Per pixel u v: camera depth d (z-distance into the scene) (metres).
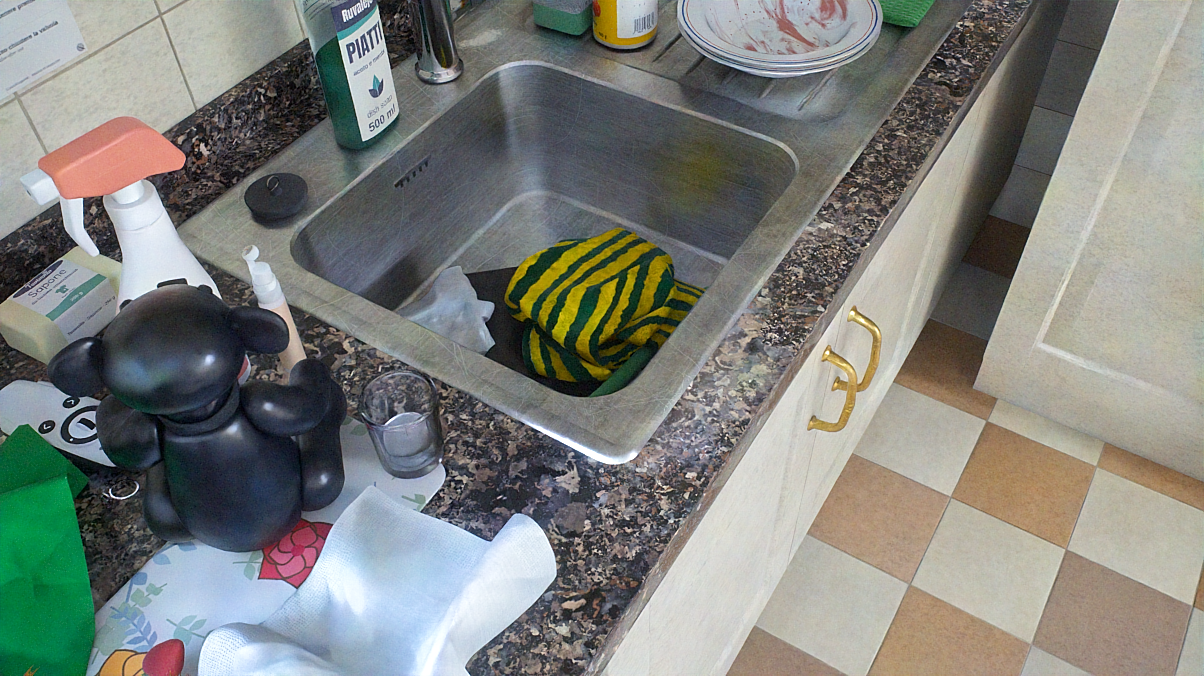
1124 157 1.423
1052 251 1.575
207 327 0.560
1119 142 1.404
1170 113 1.344
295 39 1.058
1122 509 1.750
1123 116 1.378
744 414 0.774
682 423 0.769
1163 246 1.469
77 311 0.819
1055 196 1.511
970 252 2.201
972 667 1.564
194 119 0.971
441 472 0.742
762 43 1.107
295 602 0.671
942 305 2.094
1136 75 1.334
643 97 1.065
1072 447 1.842
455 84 1.086
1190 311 1.513
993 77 1.428
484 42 1.142
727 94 1.072
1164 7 1.262
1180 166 1.381
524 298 1.020
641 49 1.136
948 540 1.717
